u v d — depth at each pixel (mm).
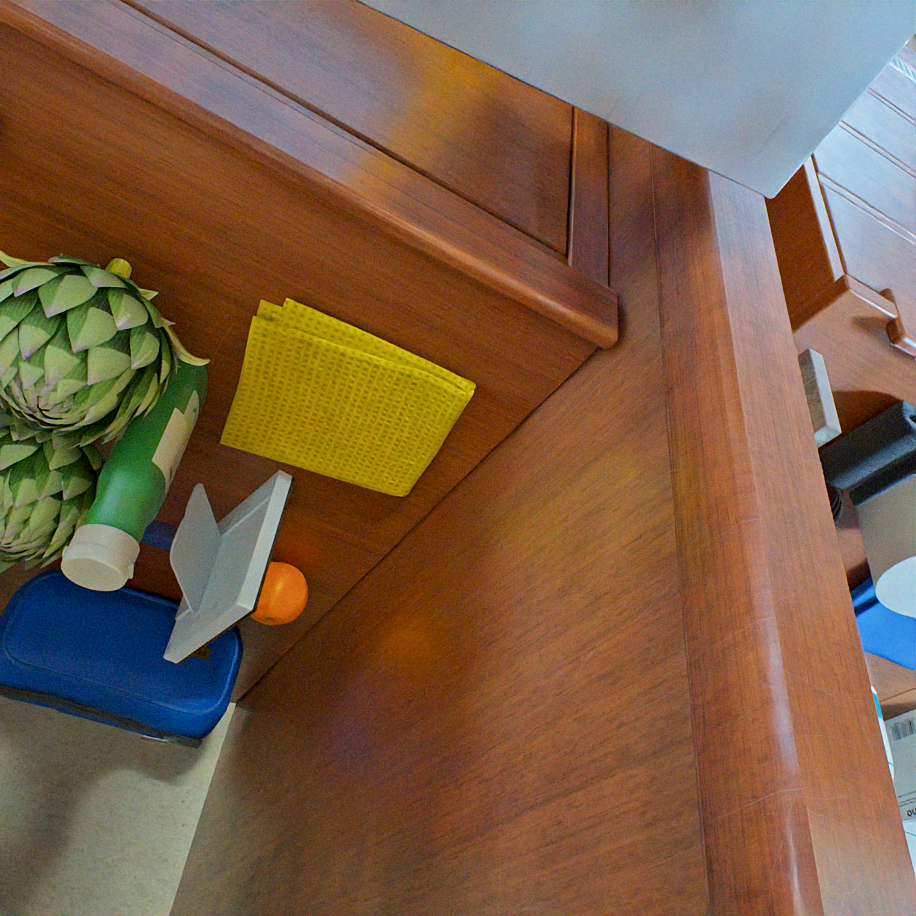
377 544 800
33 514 601
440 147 607
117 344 500
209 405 682
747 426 409
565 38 406
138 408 545
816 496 406
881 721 1091
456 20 406
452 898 480
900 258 811
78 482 619
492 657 550
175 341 571
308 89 564
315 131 515
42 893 931
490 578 598
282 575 811
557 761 445
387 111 597
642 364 535
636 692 412
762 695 328
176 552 672
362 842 607
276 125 499
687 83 416
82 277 507
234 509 779
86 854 960
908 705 1153
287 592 808
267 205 539
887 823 313
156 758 1030
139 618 862
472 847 483
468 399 620
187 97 473
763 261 516
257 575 670
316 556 826
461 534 675
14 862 936
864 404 773
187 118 477
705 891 320
